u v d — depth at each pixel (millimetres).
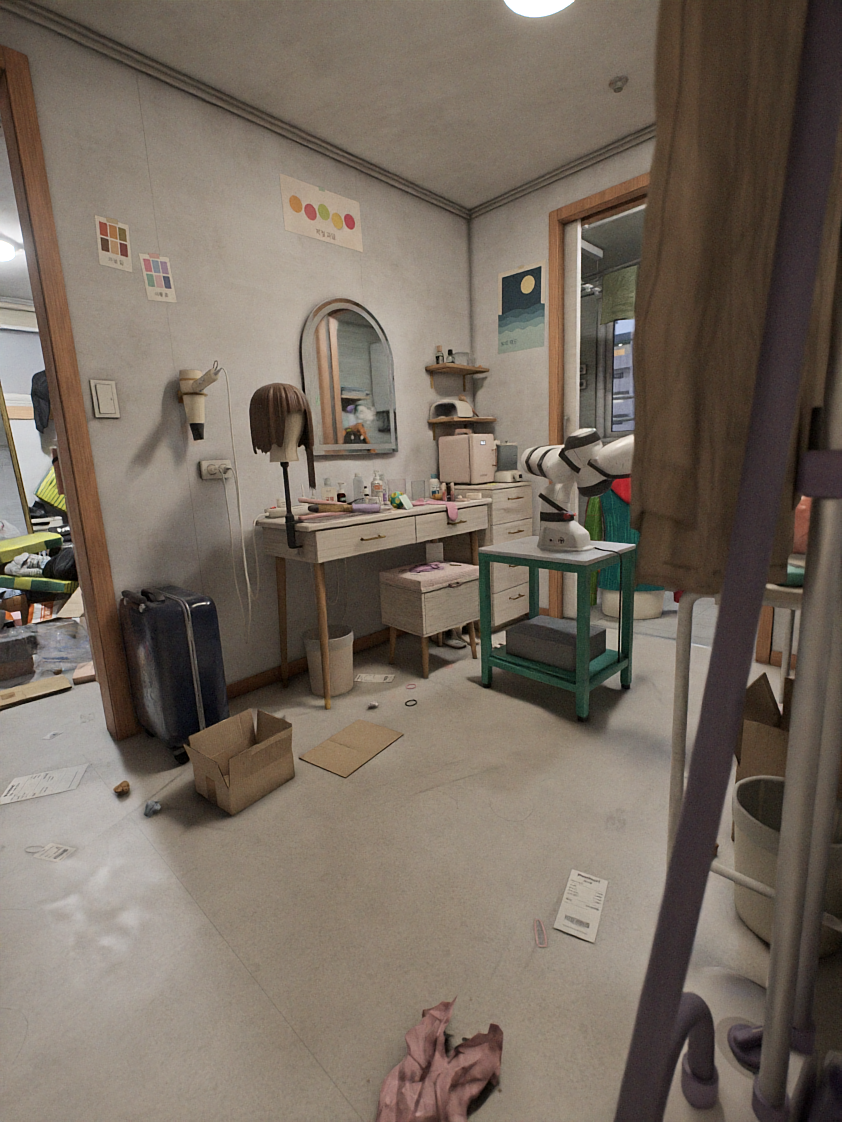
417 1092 780
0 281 3658
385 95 1974
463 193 2736
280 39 1693
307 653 2176
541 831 1344
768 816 1131
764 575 378
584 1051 849
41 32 1564
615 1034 872
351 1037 886
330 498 2283
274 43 1708
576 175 2515
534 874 1208
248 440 2151
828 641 473
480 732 1838
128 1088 829
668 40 334
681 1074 621
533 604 2365
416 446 2845
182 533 1997
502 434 3048
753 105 424
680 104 347
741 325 475
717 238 398
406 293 2688
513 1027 889
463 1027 893
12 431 4092
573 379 2753
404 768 1646
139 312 1820
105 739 1915
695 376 418
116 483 1820
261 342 2151
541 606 3057
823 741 577
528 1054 849
